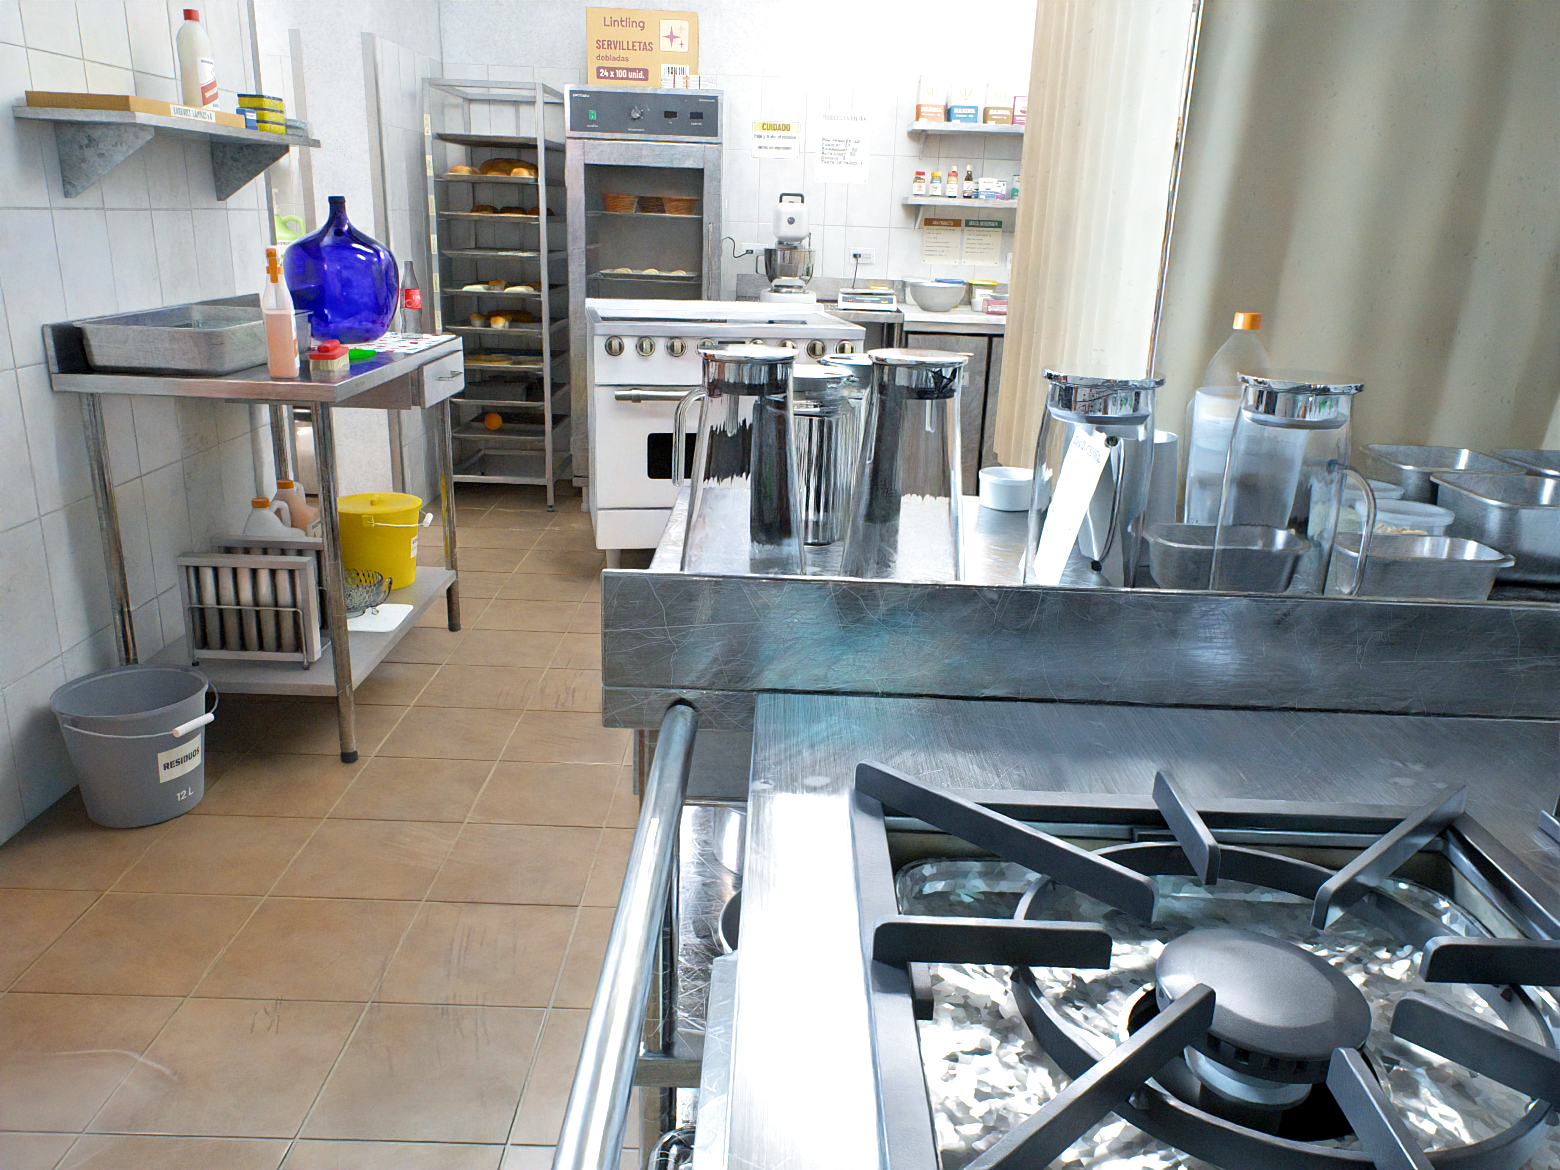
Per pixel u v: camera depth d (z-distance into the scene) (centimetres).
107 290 267.9
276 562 272.8
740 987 60.8
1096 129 207.5
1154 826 78.8
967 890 78.9
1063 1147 49.3
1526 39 163.0
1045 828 78.9
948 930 60.9
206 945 209.4
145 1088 176.0
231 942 210.9
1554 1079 52.9
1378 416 178.5
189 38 279.2
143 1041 185.5
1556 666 97.1
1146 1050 52.7
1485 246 171.4
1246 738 92.7
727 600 95.8
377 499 338.1
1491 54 163.2
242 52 329.6
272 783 267.2
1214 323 173.9
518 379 539.5
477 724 300.9
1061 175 229.9
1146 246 177.8
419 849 242.3
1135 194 181.0
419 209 489.7
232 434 330.5
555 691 323.0
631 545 405.3
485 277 541.5
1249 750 90.6
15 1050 182.8
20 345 238.4
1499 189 169.0
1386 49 163.1
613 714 99.0
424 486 509.8
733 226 534.0
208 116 265.3
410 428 487.7
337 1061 183.0
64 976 200.1
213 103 287.2
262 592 275.4
